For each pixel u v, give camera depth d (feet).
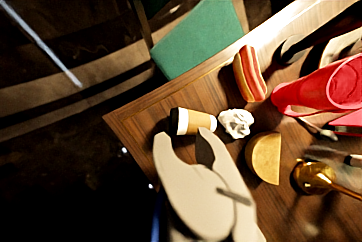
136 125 0.801
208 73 0.835
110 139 3.099
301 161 1.053
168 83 0.799
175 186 0.285
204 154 0.488
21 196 3.005
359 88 0.748
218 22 1.658
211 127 0.726
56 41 2.724
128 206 3.415
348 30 0.678
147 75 3.037
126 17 2.838
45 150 2.936
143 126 0.809
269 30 0.865
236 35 1.726
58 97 2.833
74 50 2.772
